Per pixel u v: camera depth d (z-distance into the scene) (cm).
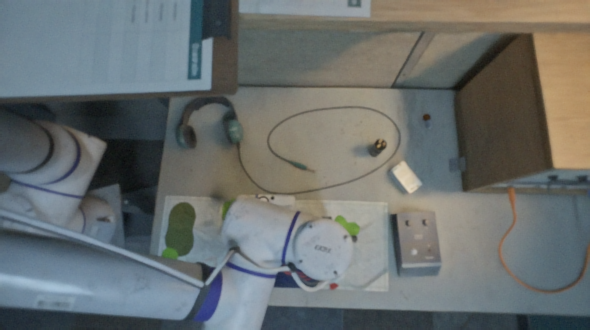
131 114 174.1
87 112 174.8
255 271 49.6
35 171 66.7
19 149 56.7
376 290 79.8
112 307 39.0
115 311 39.7
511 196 77.5
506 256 81.2
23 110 154.2
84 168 80.1
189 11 36.1
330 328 147.0
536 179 69.8
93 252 39.1
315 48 75.9
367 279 80.4
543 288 79.2
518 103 62.9
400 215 79.3
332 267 47.4
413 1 36.5
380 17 36.1
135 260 38.4
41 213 74.5
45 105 176.3
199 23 35.8
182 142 82.9
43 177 69.9
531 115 59.1
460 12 36.0
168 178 87.5
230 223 51.6
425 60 79.7
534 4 36.1
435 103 91.2
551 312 77.9
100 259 38.9
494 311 78.2
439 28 37.2
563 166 53.2
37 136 61.7
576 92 56.3
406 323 146.9
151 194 161.8
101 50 35.5
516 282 79.7
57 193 77.1
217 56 35.2
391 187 85.8
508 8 36.0
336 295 79.7
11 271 33.0
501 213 83.7
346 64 82.6
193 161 88.5
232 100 92.5
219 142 89.6
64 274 35.8
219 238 83.3
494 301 78.8
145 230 125.8
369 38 71.4
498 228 82.8
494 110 71.1
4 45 35.9
